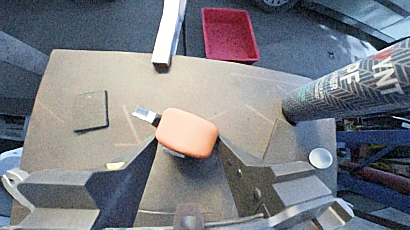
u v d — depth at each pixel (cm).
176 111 9.8
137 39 100.6
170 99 16.1
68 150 13.3
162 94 16.1
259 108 17.5
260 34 118.0
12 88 79.1
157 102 15.9
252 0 126.1
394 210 58.9
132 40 99.9
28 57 14.6
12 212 11.0
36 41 88.0
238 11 101.7
